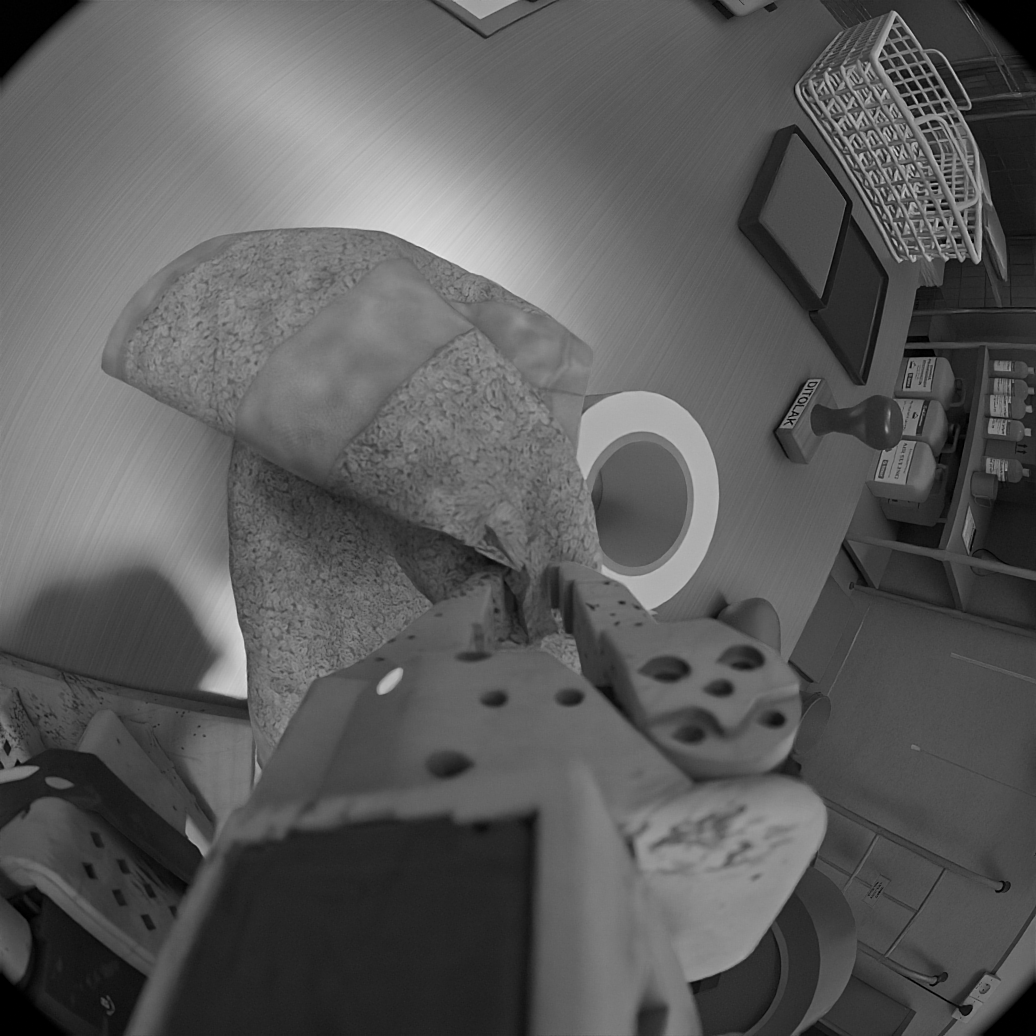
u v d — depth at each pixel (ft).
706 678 0.192
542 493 0.463
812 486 0.960
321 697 0.231
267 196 0.479
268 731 0.493
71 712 0.419
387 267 0.426
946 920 2.918
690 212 0.739
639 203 0.695
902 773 4.417
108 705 0.442
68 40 0.256
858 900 3.888
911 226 0.936
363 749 0.184
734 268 0.795
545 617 0.444
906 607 5.452
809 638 5.443
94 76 0.312
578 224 0.656
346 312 0.403
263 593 0.479
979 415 4.240
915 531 5.814
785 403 0.890
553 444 0.454
